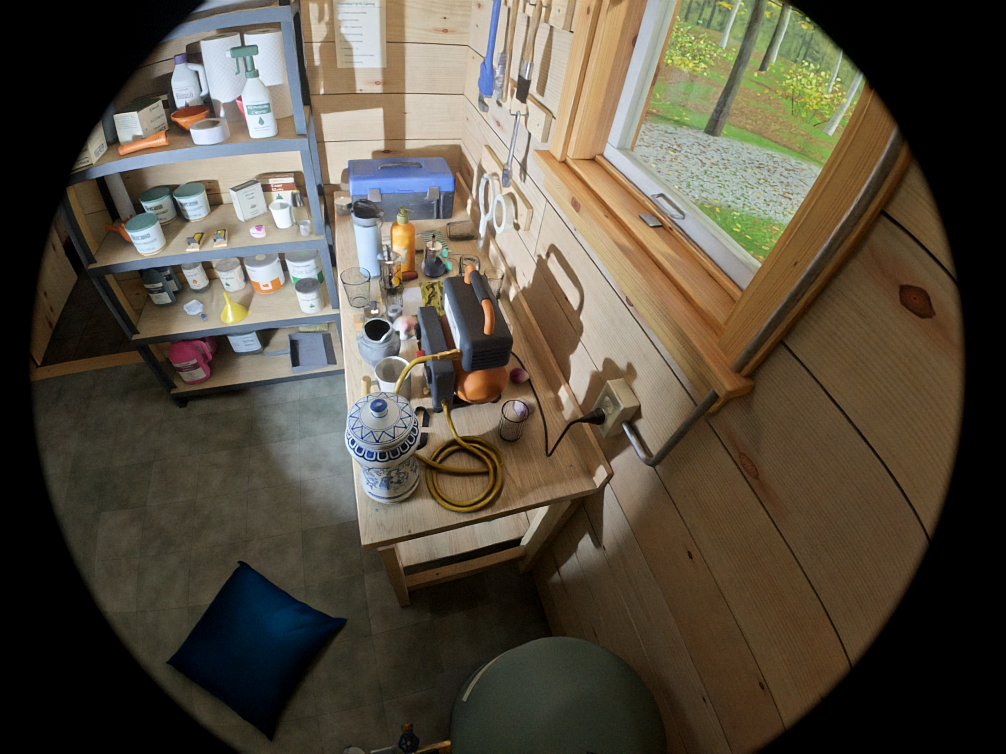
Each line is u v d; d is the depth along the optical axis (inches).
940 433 12.00
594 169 34.10
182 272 69.42
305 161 50.88
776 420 19.48
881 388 14.32
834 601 16.71
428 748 39.34
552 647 28.27
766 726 20.29
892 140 11.32
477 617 59.23
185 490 65.03
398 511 33.72
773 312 17.97
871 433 14.89
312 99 55.95
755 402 20.62
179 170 56.69
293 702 48.35
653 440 29.65
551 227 40.47
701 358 21.44
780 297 17.73
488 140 54.43
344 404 81.04
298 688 49.64
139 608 51.52
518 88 36.77
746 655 22.41
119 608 50.48
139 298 69.98
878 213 13.26
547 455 37.78
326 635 52.65
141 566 55.66
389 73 56.48
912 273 12.51
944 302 11.42
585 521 42.66
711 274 25.23
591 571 42.81
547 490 36.64
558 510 44.95
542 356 45.45
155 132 44.96
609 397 31.65
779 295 17.76
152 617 51.25
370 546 32.12
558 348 42.99
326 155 62.86
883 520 14.45
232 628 48.52
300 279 67.59
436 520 33.63
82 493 60.54
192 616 52.85
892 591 13.69
